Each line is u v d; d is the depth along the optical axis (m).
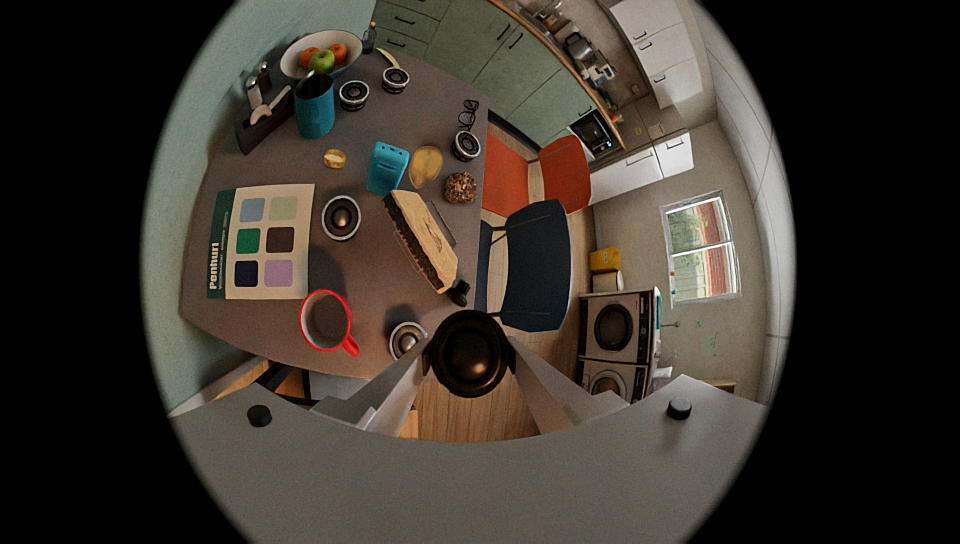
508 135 1.775
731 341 0.629
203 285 0.143
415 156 0.435
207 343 0.186
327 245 0.319
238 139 0.166
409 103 0.441
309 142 0.303
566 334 1.863
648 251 1.813
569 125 1.470
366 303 0.347
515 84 1.204
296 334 0.267
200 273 0.139
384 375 0.072
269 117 0.217
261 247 0.238
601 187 2.012
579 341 1.999
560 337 1.802
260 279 0.233
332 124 0.321
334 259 0.324
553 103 1.287
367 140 0.376
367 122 0.378
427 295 0.414
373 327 0.348
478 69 1.125
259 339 0.220
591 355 1.797
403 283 0.391
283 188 0.268
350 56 0.328
